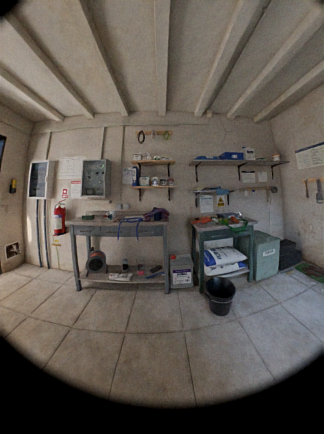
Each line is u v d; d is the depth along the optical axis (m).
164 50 0.792
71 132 1.591
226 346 0.520
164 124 1.690
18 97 1.009
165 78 1.079
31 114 1.367
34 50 0.575
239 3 0.460
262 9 0.477
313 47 0.617
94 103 1.440
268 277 1.130
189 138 1.723
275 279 1.070
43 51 0.650
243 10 0.474
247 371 0.341
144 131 1.663
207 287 0.960
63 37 0.604
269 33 0.627
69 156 1.543
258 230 1.580
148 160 1.428
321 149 1.108
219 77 1.055
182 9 0.549
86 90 1.199
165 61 0.893
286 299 0.775
